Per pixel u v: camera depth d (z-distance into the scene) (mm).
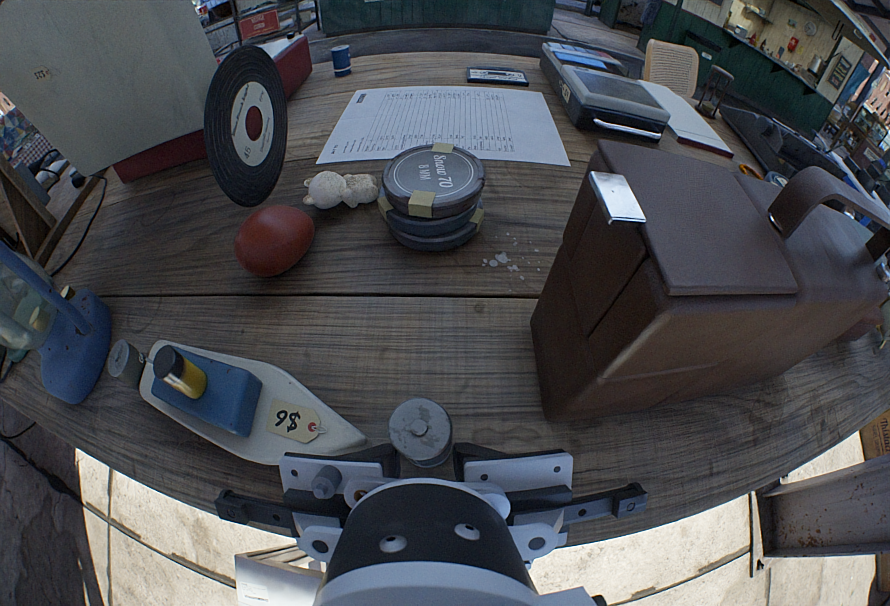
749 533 763
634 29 3920
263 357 238
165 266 272
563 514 116
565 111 454
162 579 516
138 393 201
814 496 601
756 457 217
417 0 2528
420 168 280
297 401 187
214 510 170
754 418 236
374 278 281
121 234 294
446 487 94
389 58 544
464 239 300
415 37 2658
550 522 106
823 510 539
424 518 73
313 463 115
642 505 116
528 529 98
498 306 276
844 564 572
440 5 2610
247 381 169
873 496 364
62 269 254
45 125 126
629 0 3426
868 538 322
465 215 281
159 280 263
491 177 354
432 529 67
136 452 174
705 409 241
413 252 297
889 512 289
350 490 100
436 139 385
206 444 195
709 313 99
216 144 202
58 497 478
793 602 552
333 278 278
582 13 4425
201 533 662
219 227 302
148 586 476
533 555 97
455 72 506
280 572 349
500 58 562
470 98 449
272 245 233
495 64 540
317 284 274
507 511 102
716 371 170
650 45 833
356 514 83
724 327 111
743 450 221
